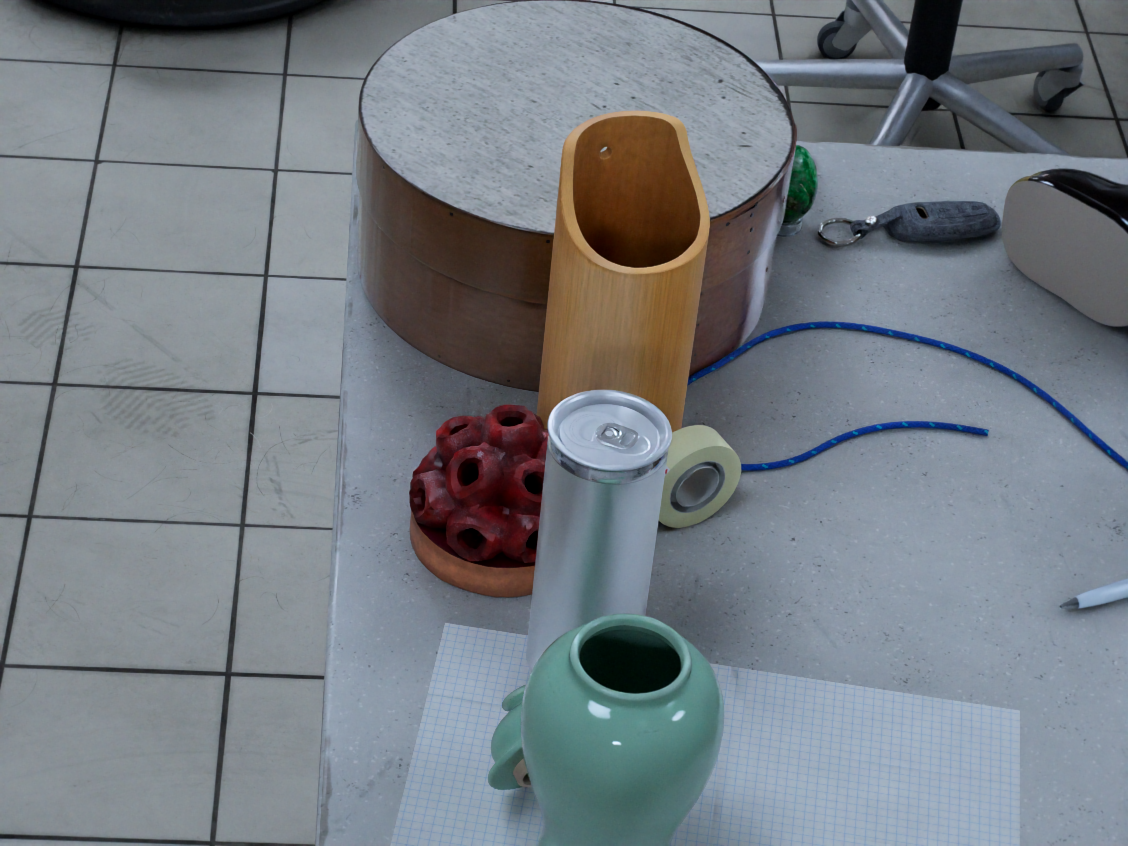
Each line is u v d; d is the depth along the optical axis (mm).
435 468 1420
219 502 2648
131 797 2341
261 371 2812
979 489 1505
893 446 1528
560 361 1423
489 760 1314
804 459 1510
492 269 1491
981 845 1297
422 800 1291
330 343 2858
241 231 3001
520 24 1633
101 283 2906
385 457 1485
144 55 3265
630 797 1168
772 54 3385
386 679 1352
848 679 1379
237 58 3277
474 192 1492
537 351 1521
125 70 3236
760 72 1614
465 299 1515
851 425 1540
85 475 2663
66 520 2610
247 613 2530
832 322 1608
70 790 2342
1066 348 1613
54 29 3294
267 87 3232
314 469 2698
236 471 2686
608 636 1226
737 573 1434
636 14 1655
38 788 2341
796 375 1572
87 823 2314
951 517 1484
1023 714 1369
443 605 1397
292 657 2490
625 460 1260
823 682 1375
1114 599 1435
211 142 3132
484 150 1523
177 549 2591
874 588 1434
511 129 1541
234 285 2923
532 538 1402
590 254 1372
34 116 3144
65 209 3006
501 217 1476
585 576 1293
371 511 1449
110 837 2304
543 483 1292
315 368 2823
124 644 2485
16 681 2438
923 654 1398
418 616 1389
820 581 1435
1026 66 3214
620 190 1426
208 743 2398
